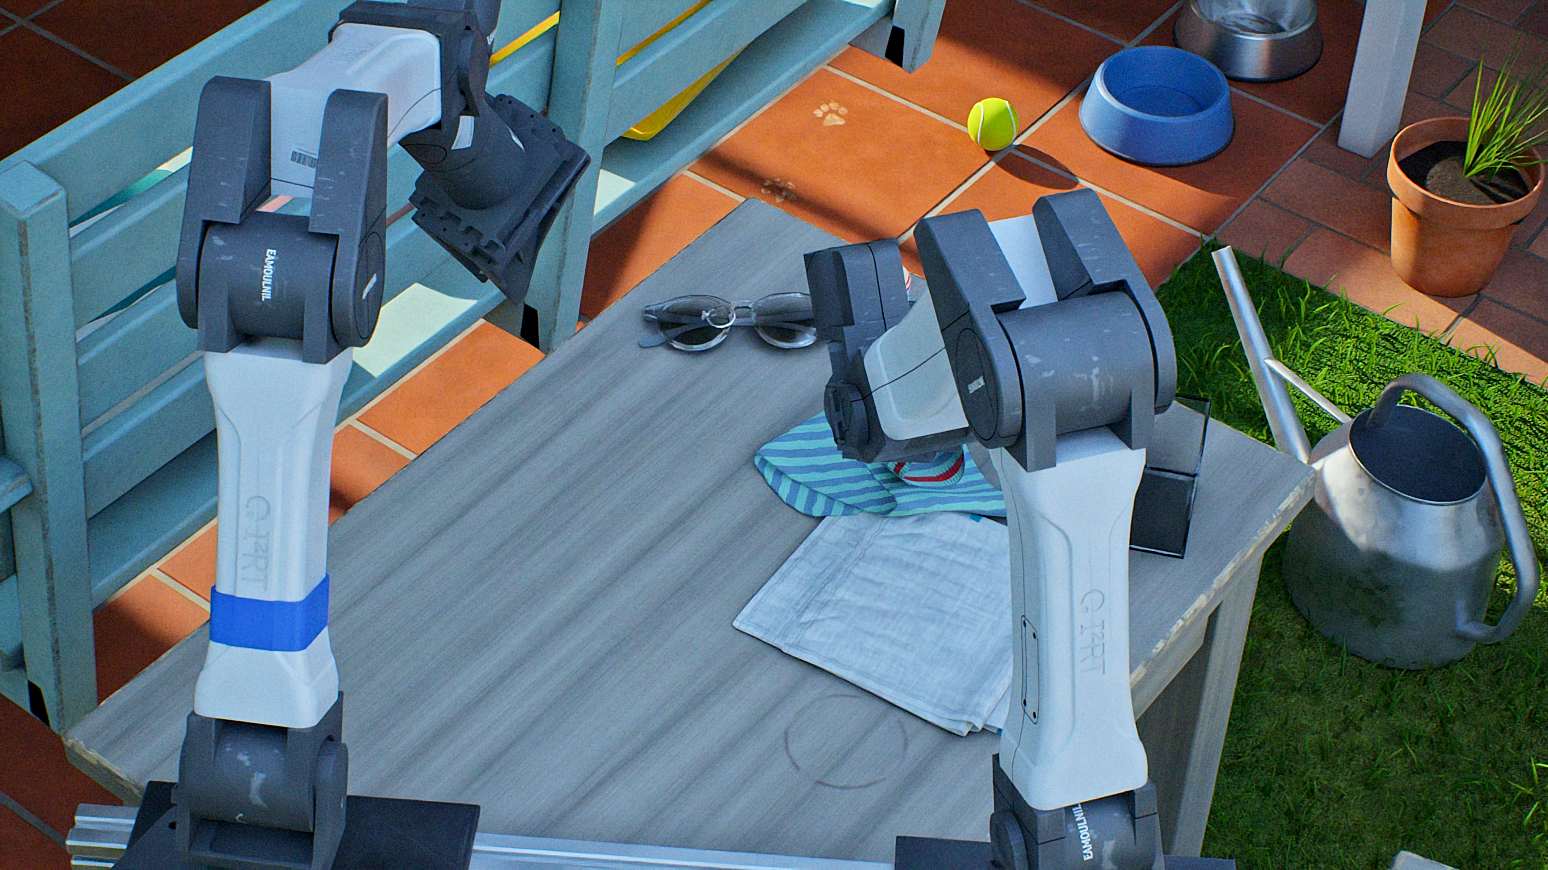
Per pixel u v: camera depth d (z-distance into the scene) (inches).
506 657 64.06
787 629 64.67
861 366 56.78
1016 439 47.57
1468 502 100.06
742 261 75.84
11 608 80.00
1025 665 51.04
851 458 64.76
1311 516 103.62
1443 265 120.17
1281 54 133.91
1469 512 100.12
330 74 52.12
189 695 62.88
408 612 65.10
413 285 92.12
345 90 50.49
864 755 62.00
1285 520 69.11
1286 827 98.12
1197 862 58.06
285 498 51.00
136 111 67.50
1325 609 104.52
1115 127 128.86
